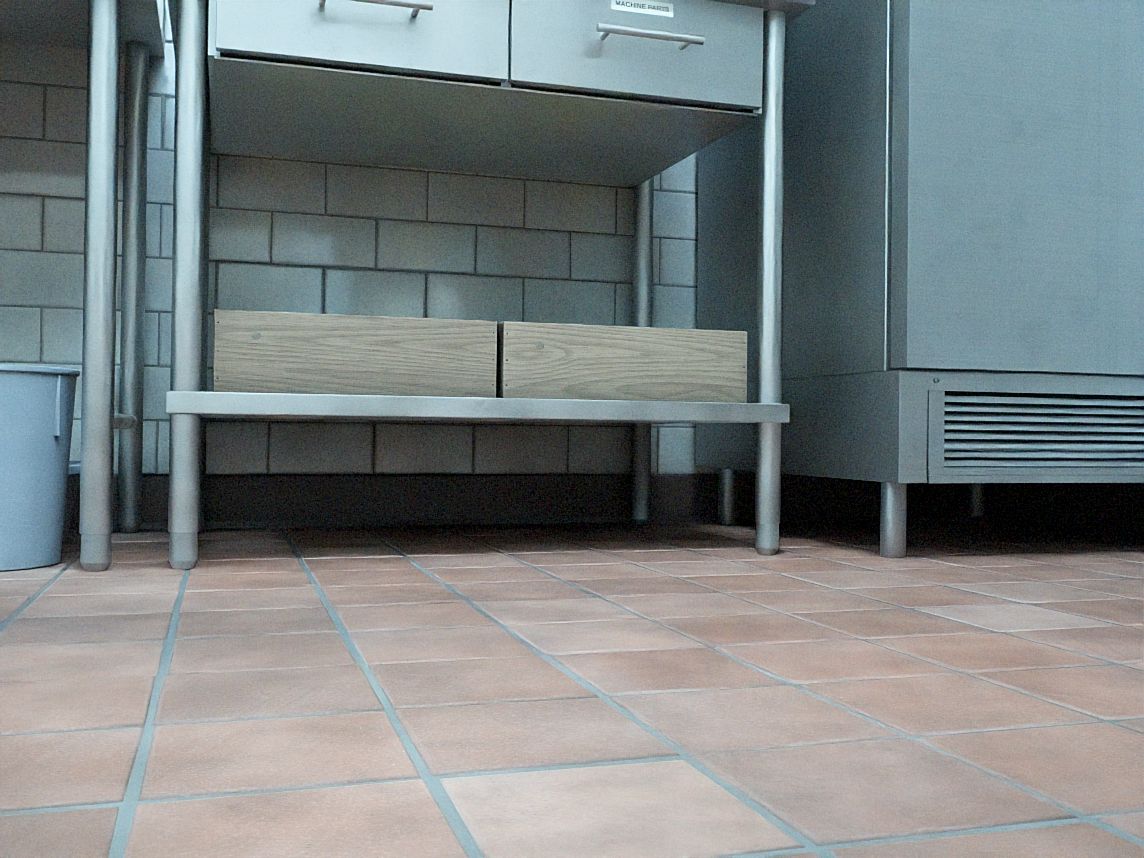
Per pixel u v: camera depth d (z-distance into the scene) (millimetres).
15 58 2052
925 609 1258
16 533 1491
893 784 625
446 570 1553
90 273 1486
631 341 1743
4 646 991
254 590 1343
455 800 592
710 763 660
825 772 645
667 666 934
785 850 529
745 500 2486
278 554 1721
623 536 2077
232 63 1562
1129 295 1808
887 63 1738
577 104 1739
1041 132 1758
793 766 656
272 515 2180
